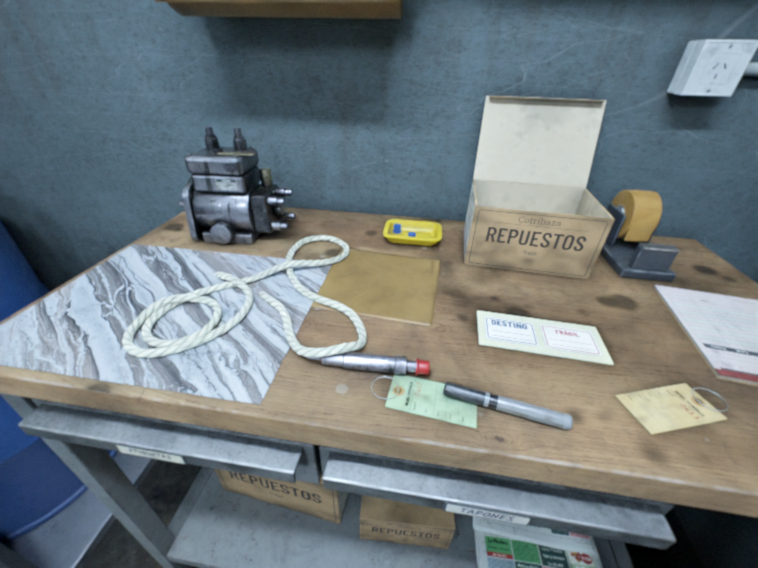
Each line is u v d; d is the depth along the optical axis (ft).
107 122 2.714
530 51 2.049
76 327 1.568
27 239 3.563
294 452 1.395
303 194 2.795
